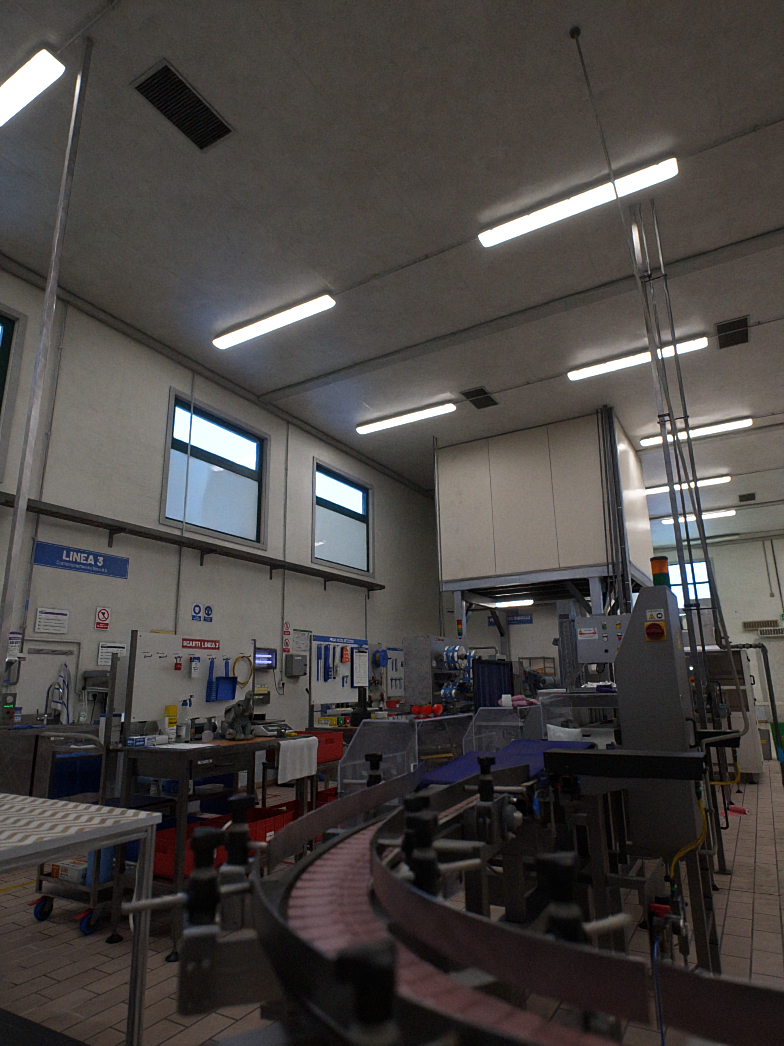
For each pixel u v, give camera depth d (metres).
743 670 7.239
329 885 0.947
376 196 4.949
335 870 1.023
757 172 4.758
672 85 4.046
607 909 1.832
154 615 6.472
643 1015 0.519
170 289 6.059
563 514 8.965
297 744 3.505
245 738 3.415
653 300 4.825
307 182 4.797
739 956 2.668
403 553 11.413
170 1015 2.275
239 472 7.996
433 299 6.299
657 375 4.679
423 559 12.089
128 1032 1.599
